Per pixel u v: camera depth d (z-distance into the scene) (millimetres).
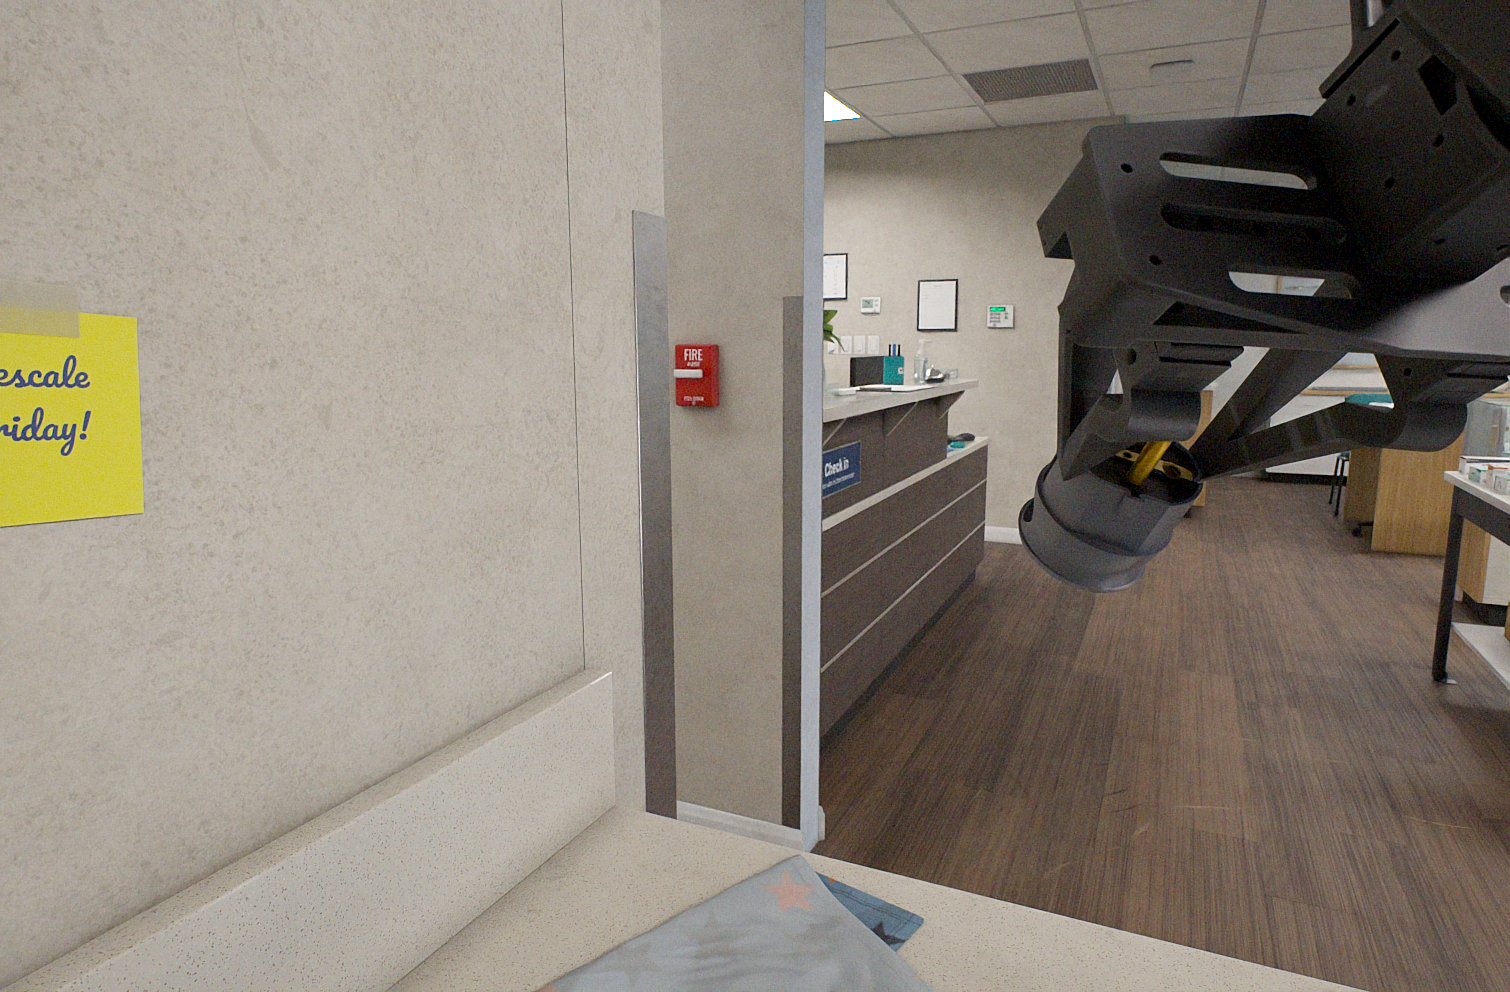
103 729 348
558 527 599
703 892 538
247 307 391
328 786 445
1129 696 3129
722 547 2093
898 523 3173
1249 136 207
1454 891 2013
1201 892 2015
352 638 453
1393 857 2147
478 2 504
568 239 590
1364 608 4137
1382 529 5228
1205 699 3099
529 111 548
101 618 345
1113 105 4737
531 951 486
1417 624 3900
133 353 349
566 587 611
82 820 343
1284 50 3847
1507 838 2225
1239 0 3279
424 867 474
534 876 555
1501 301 201
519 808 542
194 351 371
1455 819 2315
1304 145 210
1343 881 2053
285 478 413
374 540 461
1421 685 3213
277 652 415
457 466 511
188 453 372
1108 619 3994
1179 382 218
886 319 5654
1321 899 1987
